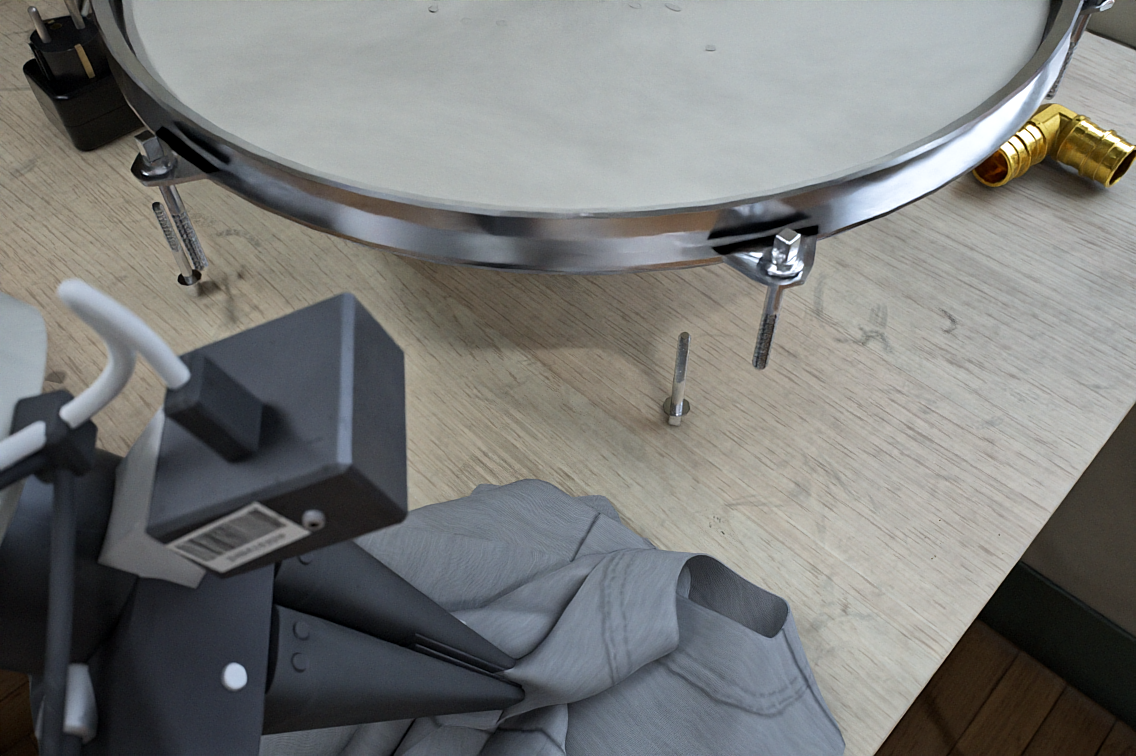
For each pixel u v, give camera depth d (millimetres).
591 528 367
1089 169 499
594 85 315
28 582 185
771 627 345
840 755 322
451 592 346
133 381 436
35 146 544
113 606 196
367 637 252
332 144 298
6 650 190
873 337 447
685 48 328
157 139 293
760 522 387
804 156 291
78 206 512
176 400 158
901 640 355
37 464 162
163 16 345
